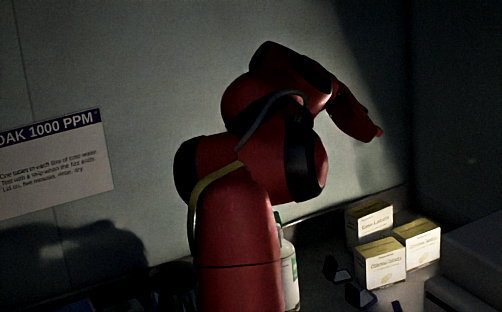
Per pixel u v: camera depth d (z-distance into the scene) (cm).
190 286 142.4
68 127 168.3
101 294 182.5
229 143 101.9
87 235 178.3
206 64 180.4
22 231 170.1
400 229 189.8
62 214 173.7
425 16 197.0
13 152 163.7
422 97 207.6
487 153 188.1
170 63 176.0
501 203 187.5
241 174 98.7
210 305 92.4
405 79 210.1
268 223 94.1
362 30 198.6
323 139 202.6
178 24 174.1
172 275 142.9
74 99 167.4
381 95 207.6
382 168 215.3
